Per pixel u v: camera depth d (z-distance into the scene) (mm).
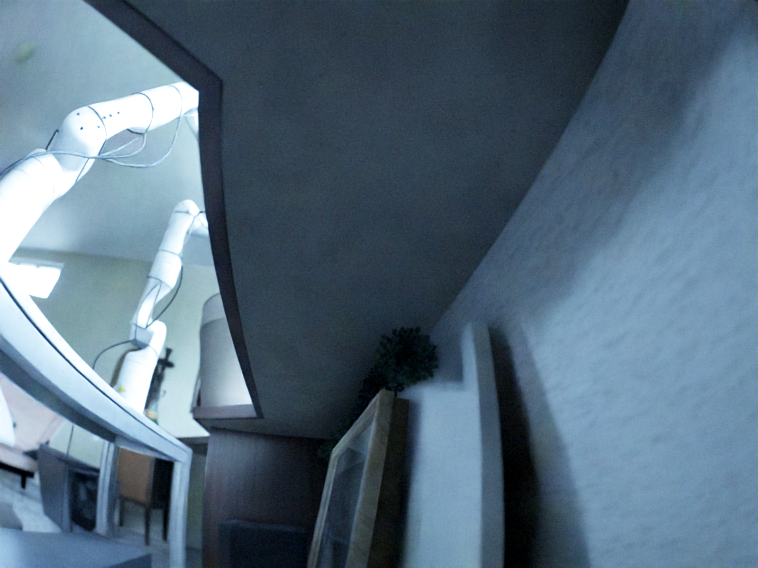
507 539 197
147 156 1742
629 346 142
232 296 358
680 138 98
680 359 104
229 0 114
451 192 258
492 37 147
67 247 2268
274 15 131
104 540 359
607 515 118
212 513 734
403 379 273
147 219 2210
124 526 1171
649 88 110
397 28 146
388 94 186
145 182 1917
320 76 172
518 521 194
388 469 318
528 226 255
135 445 676
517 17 131
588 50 139
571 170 199
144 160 1762
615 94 141
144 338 704
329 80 175
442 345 405
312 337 444
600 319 169
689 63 69
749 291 64
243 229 278
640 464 111
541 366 220
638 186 138
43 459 719
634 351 138
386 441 316
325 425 866
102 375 1796
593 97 164
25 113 964
